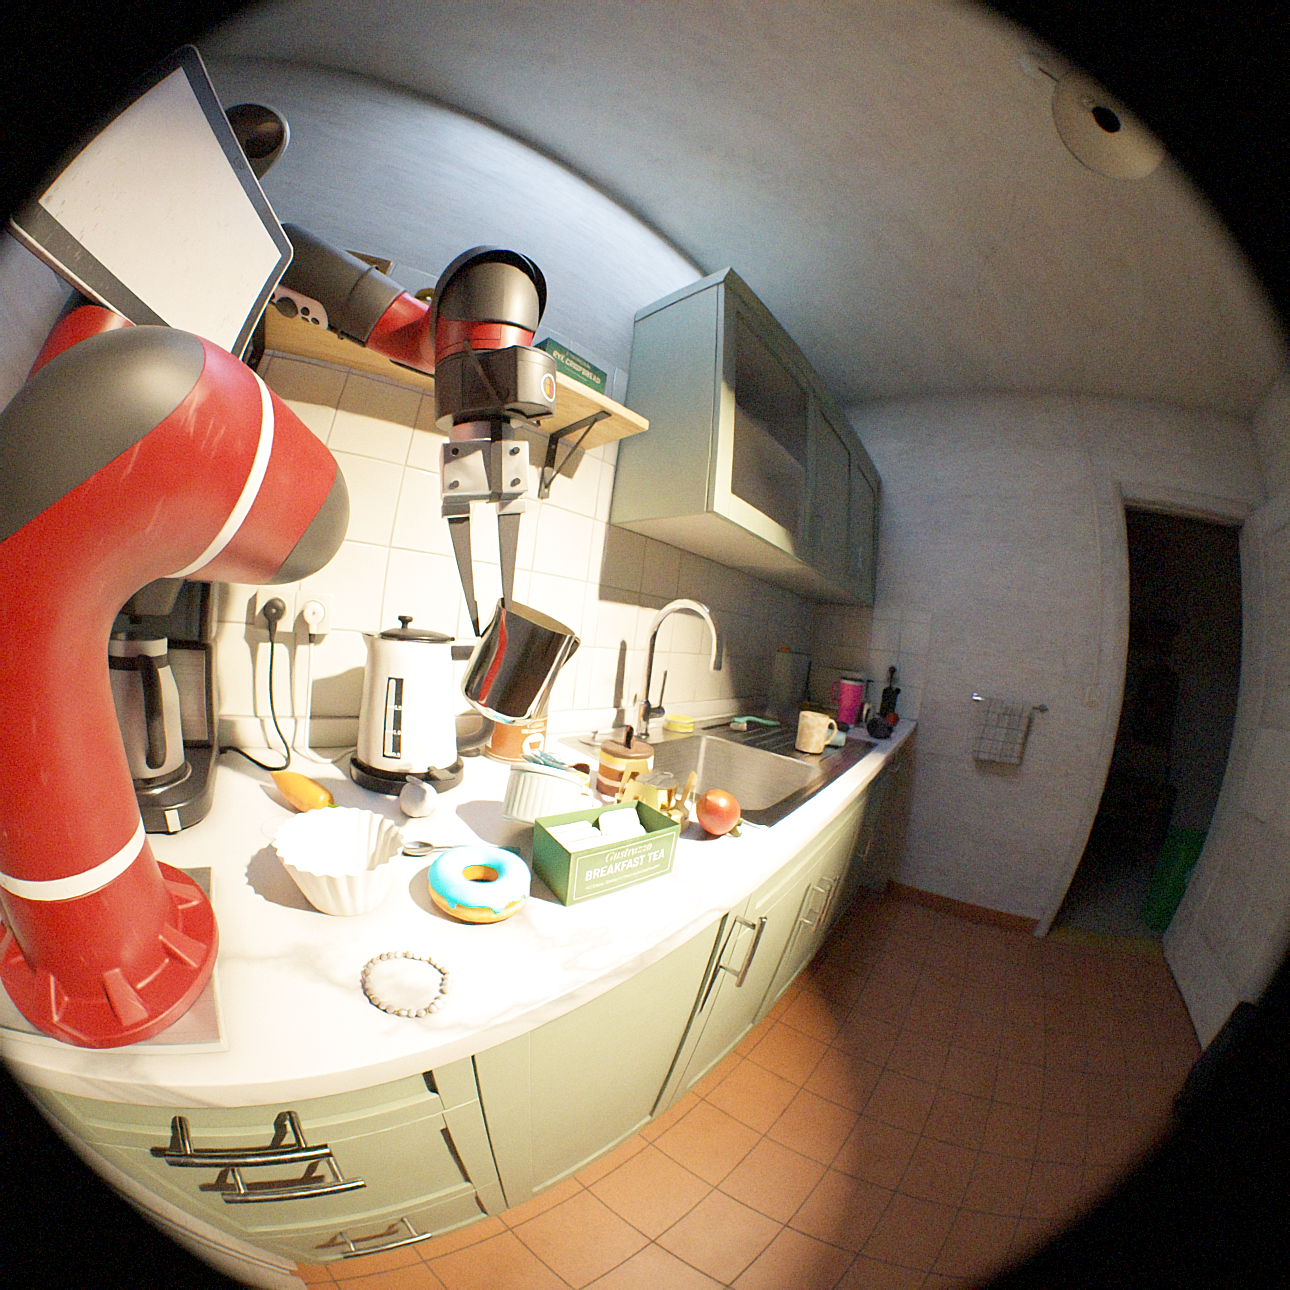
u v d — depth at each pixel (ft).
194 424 0.332
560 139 1.952
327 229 1.324
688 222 3.045
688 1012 1.541
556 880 1.144
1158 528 4.593
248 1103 0.220
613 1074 1.198
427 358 1.107
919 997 2.864
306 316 0.891
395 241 1.665
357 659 2.098
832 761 3.015
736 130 1.667
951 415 4.769
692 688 4.306
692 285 2.684
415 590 2.301
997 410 4.148
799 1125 1.640
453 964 0.771
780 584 5.269
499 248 0.751
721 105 1.401
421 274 1.861
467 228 1.958
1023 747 4.020
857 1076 2.034
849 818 2.920
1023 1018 1.861
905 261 2.658
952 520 4.959
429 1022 0.575
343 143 1.018
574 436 2.772
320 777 1.584
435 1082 0.613
